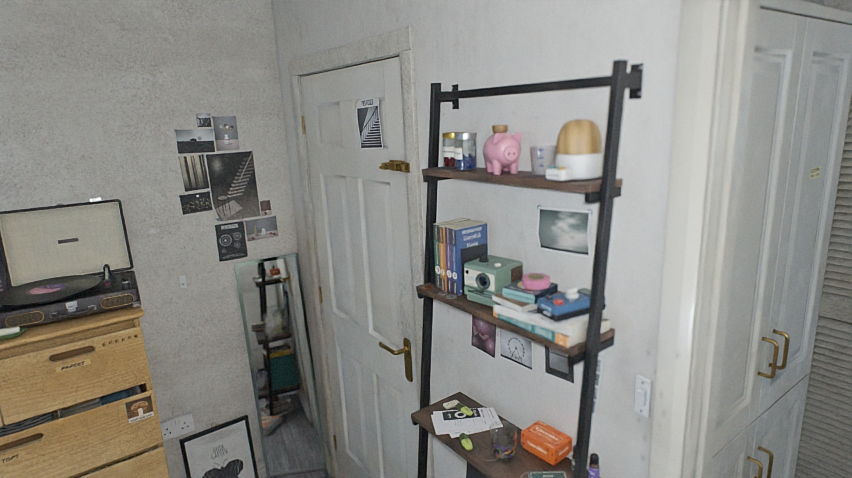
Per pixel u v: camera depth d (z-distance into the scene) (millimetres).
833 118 1405
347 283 2162
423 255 1652
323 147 2108
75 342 1600
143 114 2040
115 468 1730
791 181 1277
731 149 902
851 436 2096
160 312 2201
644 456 1111
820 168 1395
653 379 1059
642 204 1009
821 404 2165
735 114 886
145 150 2065
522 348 1355
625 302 1080
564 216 1164
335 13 1830
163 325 2217
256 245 2403
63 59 1861
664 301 990
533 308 1109
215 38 2150
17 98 1803
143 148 2060
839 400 2118
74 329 1579
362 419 2295
